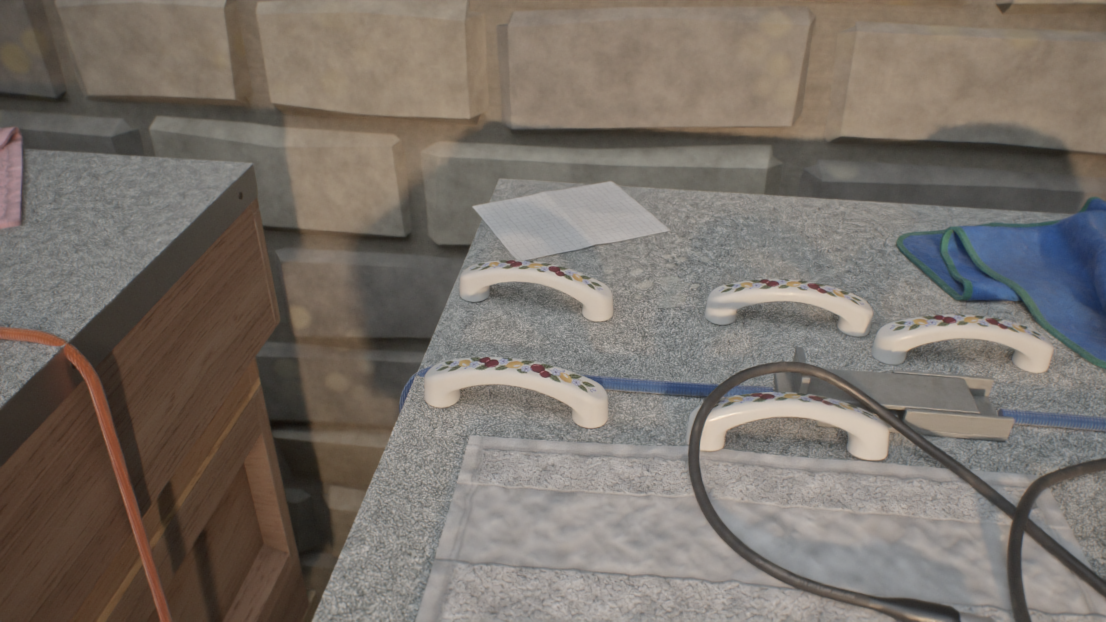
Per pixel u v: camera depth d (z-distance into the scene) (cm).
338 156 93.8
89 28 89.0
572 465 39.6
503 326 49.8
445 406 43.4
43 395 46.3
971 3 79.1
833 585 34.1
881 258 57.2
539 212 62.0
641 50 83.7
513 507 37.3
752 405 39.8
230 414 72.7
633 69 84.5
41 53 91.1
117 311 52.3
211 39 87.2
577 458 40.0
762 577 34.4
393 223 96.9
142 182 65.4
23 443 45.0
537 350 47.9
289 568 88.4
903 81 81.8
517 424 42.6
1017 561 34.3
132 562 59.7
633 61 84.2
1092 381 46.2
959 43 79.2
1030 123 82.2
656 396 44.6
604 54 84.3
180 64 89.4
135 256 56.0
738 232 60.0
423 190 95.9
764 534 36.3
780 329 49.9
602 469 39.4
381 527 36.9
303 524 126.1
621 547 35.6
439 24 83.5
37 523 46.7
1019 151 85.5
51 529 47.9
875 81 82.3
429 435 41.8
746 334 49.5
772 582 34.2
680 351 48.0
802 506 37.6
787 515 37.2
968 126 83.1
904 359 47.3
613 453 40.3
